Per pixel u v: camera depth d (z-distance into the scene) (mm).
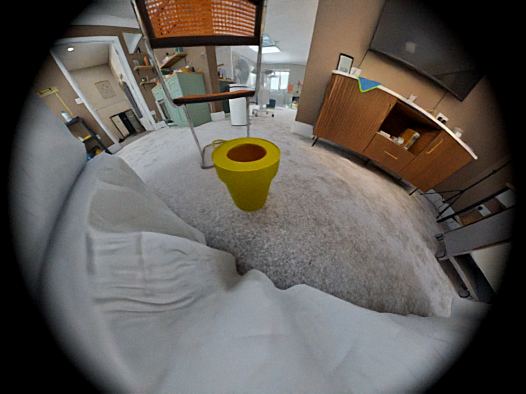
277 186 560
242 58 2527
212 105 1407
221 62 1755
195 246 108
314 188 569
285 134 1176
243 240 366
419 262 223
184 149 846
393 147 489
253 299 73
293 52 2007
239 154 398
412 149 425
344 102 510
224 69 1913
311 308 113
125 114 1447
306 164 734
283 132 1229
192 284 61
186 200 463
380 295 194
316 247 354
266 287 107
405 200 565
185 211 422
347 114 558
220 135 1070
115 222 56
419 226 374
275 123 1569
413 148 415
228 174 236
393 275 228
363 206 497
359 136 617
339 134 703
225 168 224
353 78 365
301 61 2581
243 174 230
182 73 751
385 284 215
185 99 304
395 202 537
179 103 305
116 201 65
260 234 386
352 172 742
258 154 404
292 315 106
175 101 289
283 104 4790
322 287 256
